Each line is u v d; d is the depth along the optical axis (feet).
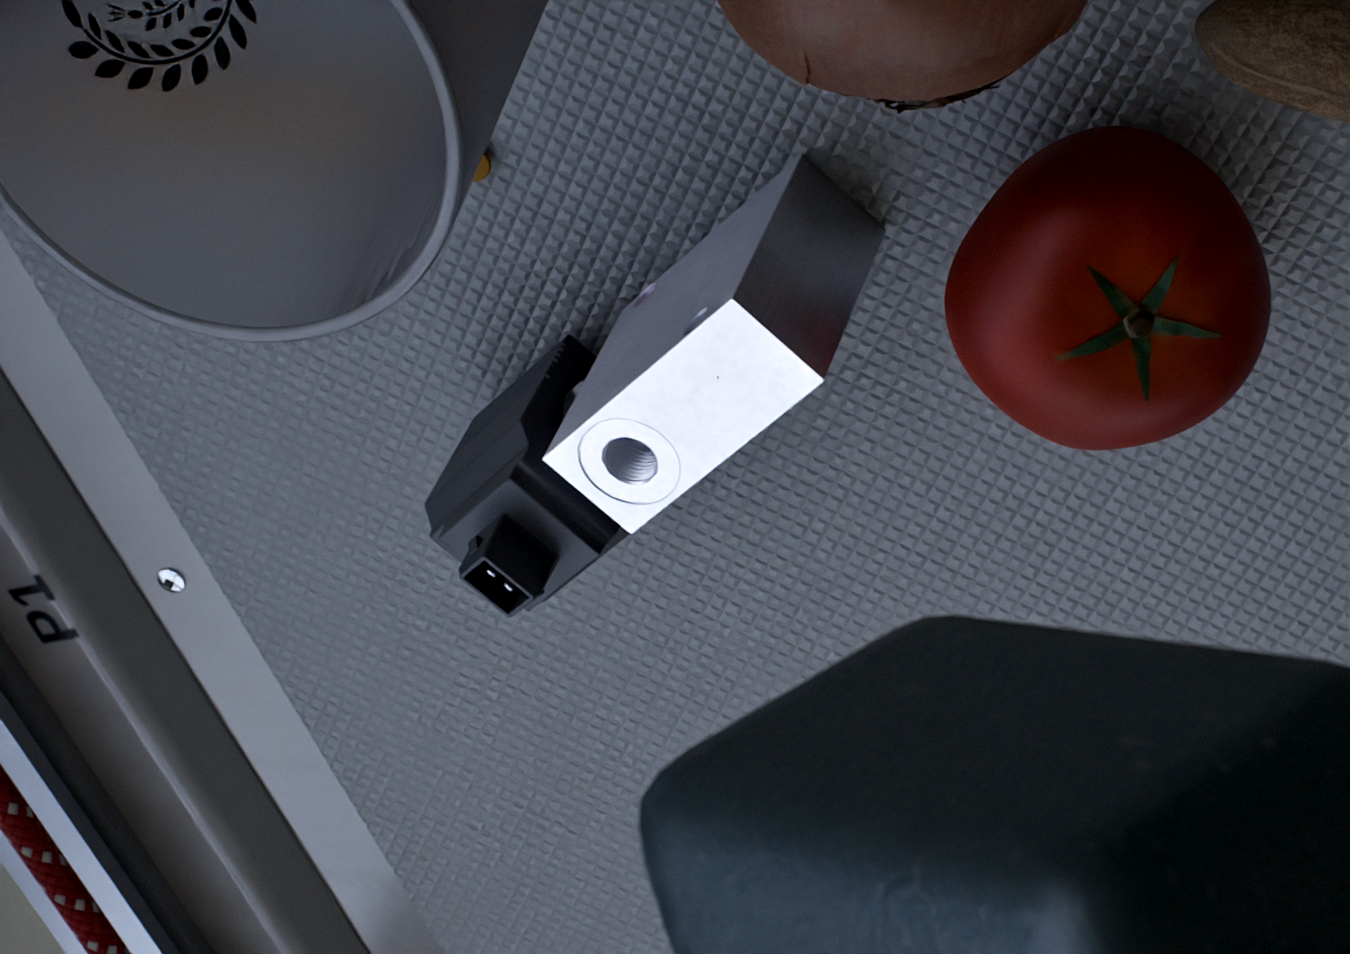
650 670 2.283
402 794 2.449
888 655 0.348
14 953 3.395
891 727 0.325
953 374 2.026
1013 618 2.155
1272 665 0.312
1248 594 2.086
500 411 2.063
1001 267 1.765
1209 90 1.834
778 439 2.102
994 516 2.098
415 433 2.185
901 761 0.315
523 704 2.343
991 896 0.286
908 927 0.298
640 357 1.890
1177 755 0.296
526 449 1.965
